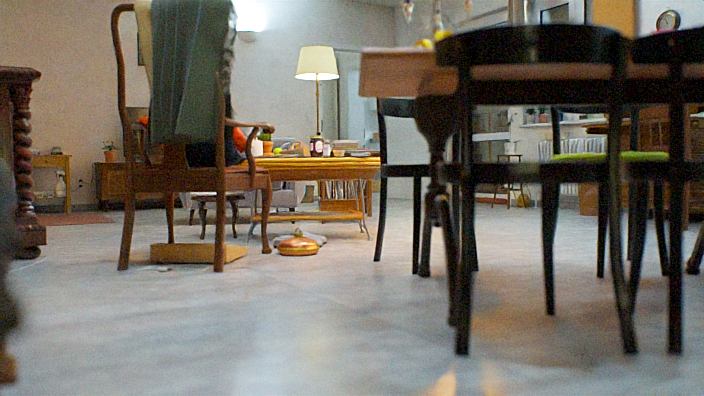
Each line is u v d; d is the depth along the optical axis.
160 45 2.547
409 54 1.590
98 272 2.655
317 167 3.601
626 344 1.427
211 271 2.649
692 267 2.437
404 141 8.254
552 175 1.405
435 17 1.982
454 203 2.888
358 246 3.423
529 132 6.522
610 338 1.563
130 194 2.732
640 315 1.795
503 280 2.365
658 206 2.410
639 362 1.371
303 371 1.338
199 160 2.825
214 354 1.467
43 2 6.444
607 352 1.447
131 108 6.704
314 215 3.778
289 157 3.794
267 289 2.243
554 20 6.469
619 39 1.428
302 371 1.338
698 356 1.408
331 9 8.137
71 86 6.608
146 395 1.206
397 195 8.444
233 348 1.514
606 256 2.947
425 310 1.889
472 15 7.238
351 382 1.266
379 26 8.519
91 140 6.729
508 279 2.385
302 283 2.352
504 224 4.593
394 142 8.463
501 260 2.862
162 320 1.802
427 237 2.350
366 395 1.193
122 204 6.906
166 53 2.544
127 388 1.245
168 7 2.541
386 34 8.581
